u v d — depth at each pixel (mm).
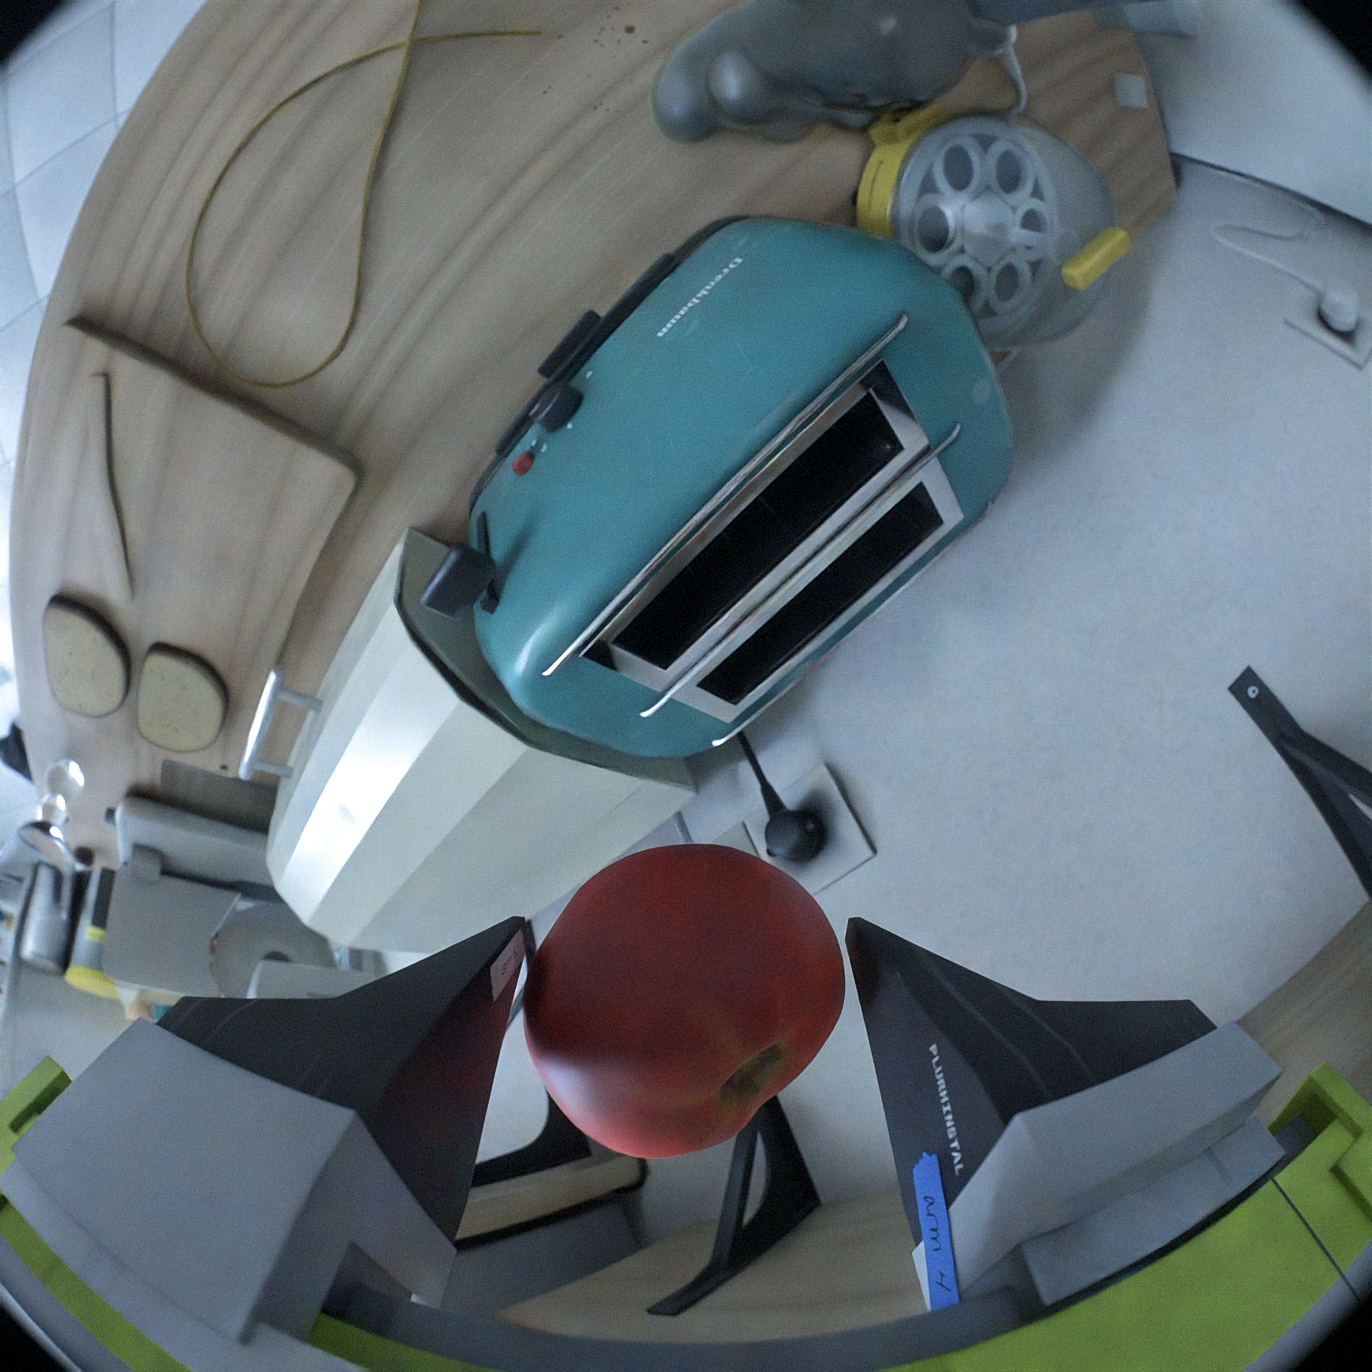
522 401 295
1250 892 166
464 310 241
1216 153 160
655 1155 68
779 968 75
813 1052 82
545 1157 362
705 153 208
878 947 81
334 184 158
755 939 76
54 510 175
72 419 152
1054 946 237
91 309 127
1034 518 324
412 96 138
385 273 207
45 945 1063
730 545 239
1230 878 177
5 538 608
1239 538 212
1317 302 145
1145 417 272
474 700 406
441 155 170
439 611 217
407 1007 58
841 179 232
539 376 287
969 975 66
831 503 207
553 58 144
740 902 81
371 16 91
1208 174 210
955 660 340
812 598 268
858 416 208
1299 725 167
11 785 1018
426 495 317
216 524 248
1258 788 179
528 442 264
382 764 286
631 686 242
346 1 78
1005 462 211
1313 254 139
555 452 233
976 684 325
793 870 363
